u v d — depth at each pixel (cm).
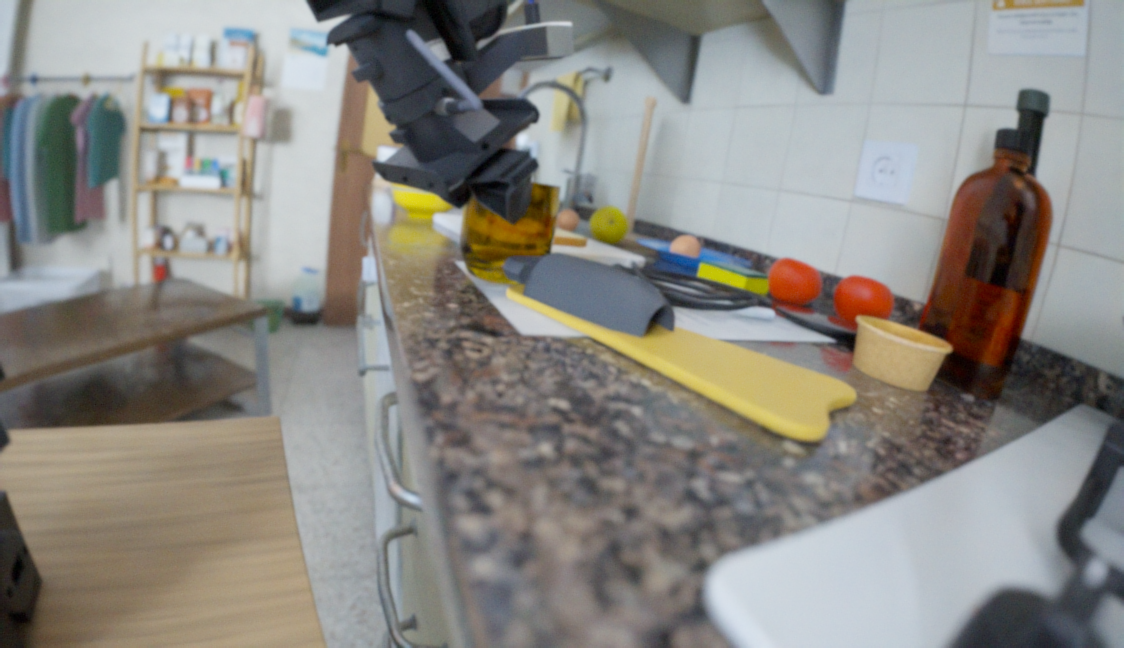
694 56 96.6
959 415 26.1
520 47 33.6
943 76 49.4
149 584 20.9
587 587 10.6
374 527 127.6
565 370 24.0
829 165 67.7
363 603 101.2
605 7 86.7
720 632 9.6
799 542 12.0
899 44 54.7
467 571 10.5
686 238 72.7
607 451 17.0
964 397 30.2
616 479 15.4
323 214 267.6
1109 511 13.9
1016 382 38.0
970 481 16.2
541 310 32.6
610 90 131.6
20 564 15.0
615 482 15.2
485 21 31.1
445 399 18.8
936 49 49.7
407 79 28.0
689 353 27.2
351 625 94.2
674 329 31.9
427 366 21.6
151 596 20.2
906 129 55.3
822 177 69.0
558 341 28.2
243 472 33.0
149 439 33.1
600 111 136.8
